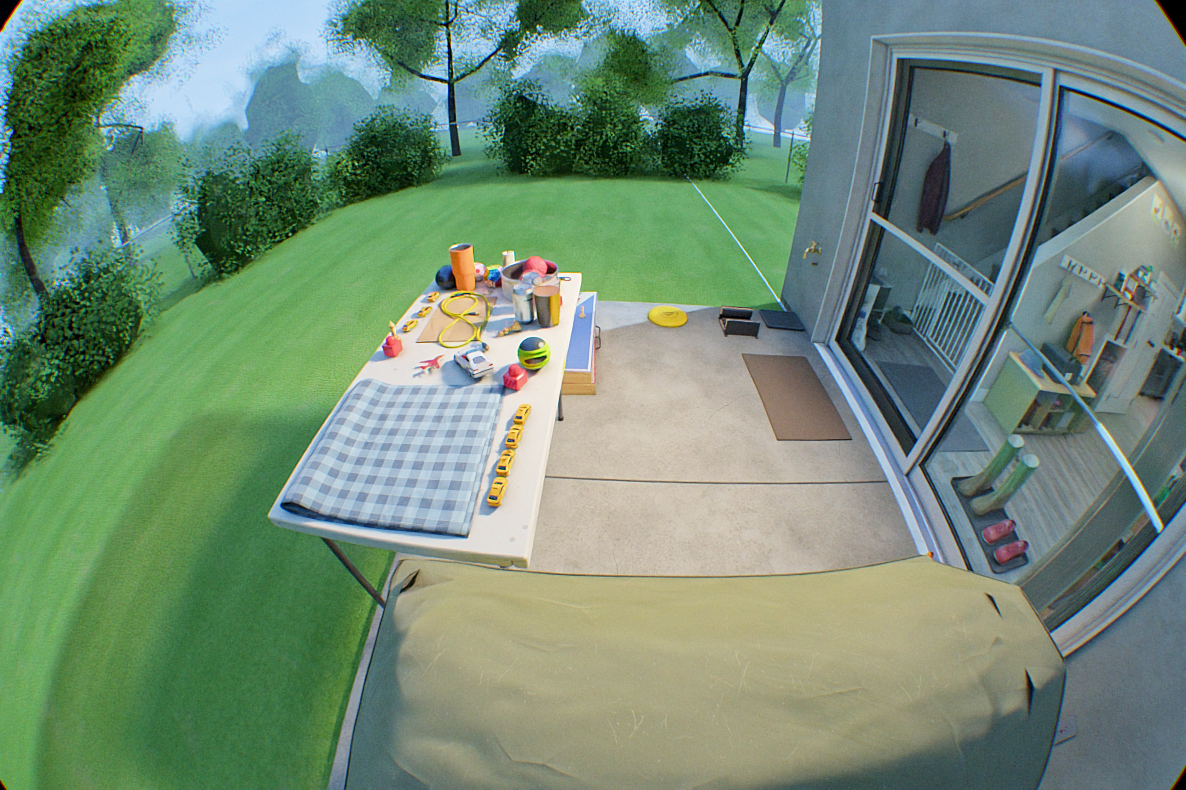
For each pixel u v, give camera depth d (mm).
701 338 2654
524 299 1259
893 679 298
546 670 353
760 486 1746
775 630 395
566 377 2153
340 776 822
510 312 1388
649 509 1674
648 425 2047
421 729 293
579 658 366
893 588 469
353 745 398
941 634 330
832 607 439
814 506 1648
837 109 1929
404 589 582
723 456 1886
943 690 266
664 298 3237
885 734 248
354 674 1165
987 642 296
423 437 934
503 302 1446
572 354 2240
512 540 743
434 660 353
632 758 272
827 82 1957
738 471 1816
